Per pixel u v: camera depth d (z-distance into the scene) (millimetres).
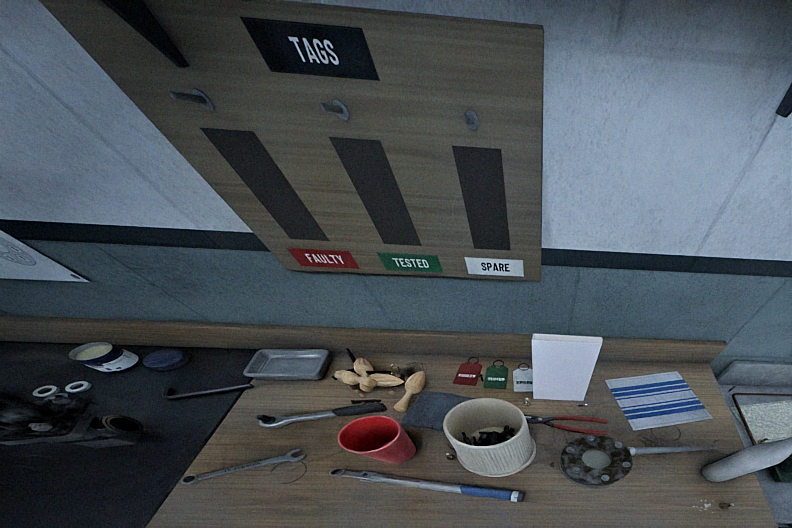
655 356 666
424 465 512
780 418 738
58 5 236
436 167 340
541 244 430
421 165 338
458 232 411
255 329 576
